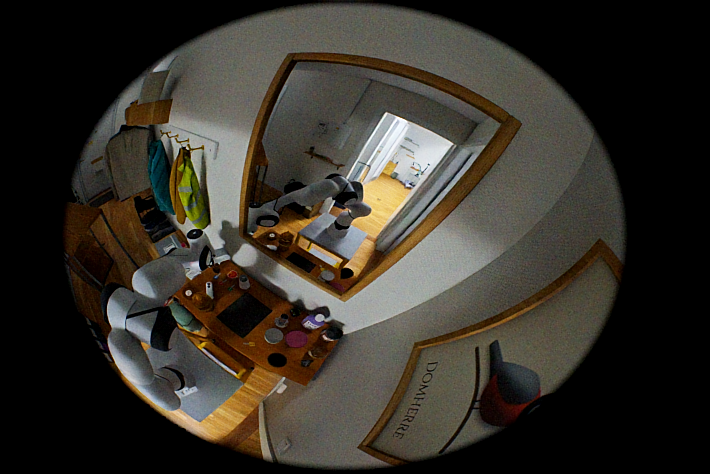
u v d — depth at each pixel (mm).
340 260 493
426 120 220
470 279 355
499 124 162
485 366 134
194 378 313
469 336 220
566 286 98
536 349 82
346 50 163
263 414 421
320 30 116
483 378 115
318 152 334
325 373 569
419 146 255
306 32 124
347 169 335
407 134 250
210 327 556
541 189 188
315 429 191
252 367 920
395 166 294
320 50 172
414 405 152
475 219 293
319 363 627
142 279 184
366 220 387
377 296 543
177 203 627
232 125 377
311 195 406
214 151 450
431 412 112
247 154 392
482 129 185
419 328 387
